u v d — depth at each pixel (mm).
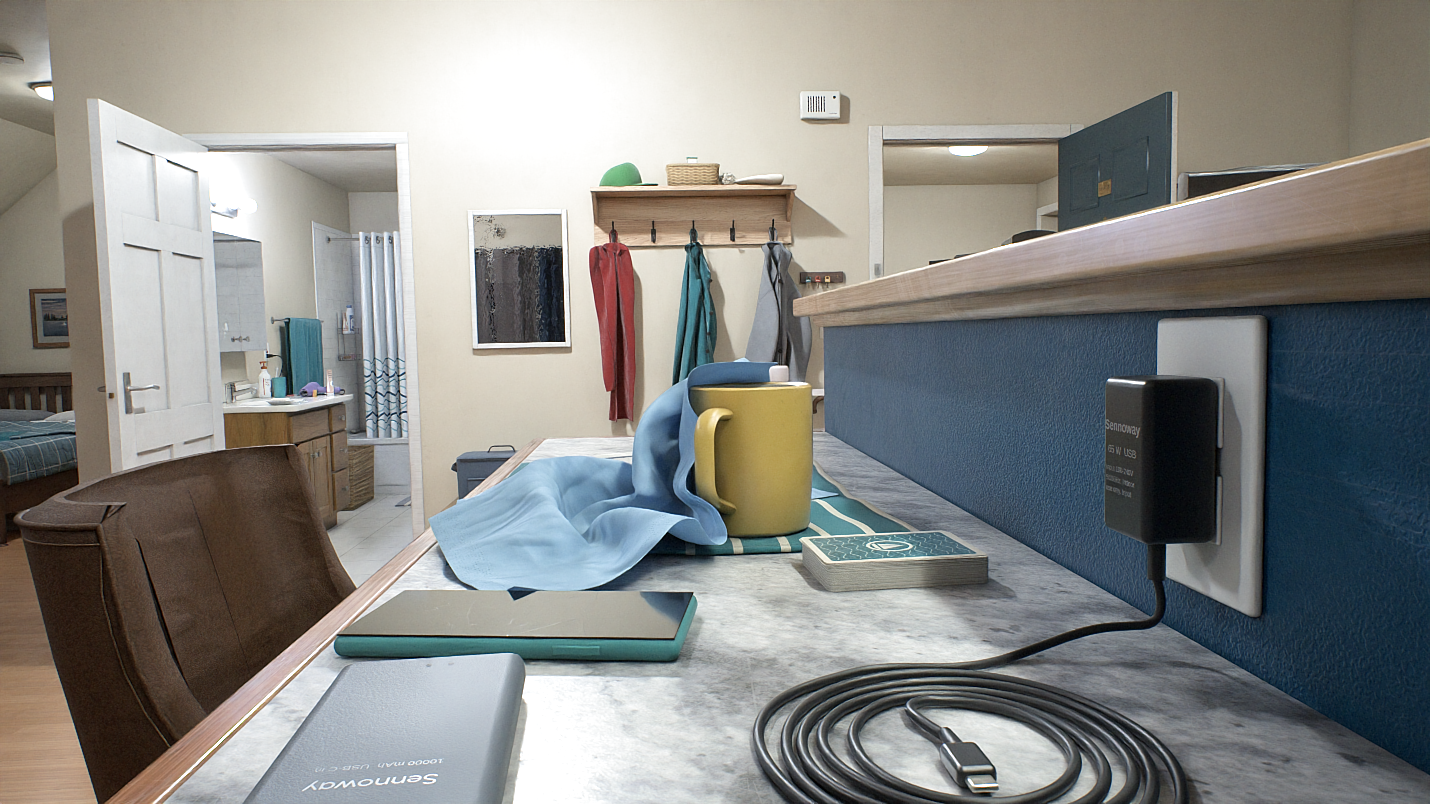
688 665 378
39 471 5876
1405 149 235
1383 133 4170
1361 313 299
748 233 4224
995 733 309
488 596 447
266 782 251
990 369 632
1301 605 330
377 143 4110
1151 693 339
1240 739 300
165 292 3666
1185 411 361
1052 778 277
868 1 4202
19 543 5577
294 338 6170
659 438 670
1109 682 351
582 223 4195
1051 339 533
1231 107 4333
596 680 364
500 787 256
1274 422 342
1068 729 303
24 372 7557
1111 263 386
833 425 1201
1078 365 500
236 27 4051
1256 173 385
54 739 2777
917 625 423
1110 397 388
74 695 657
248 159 5741
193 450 3895
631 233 4193
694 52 4173
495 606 430
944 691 335
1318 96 4353
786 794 267
